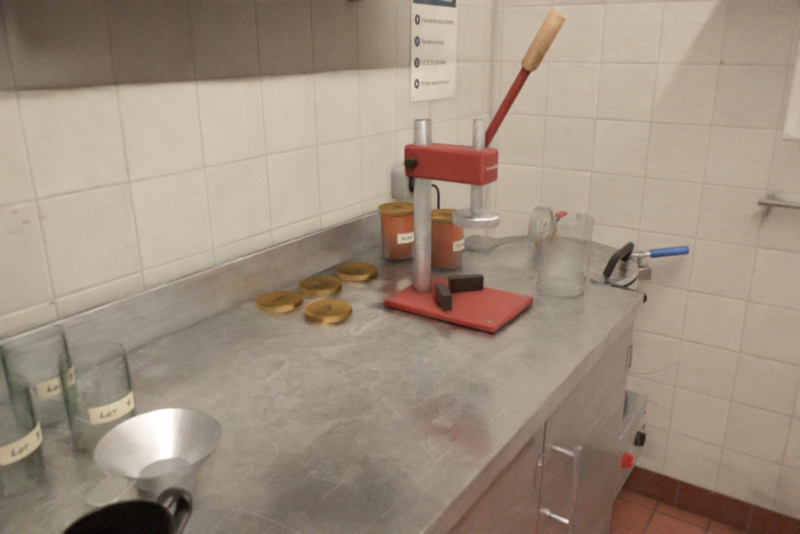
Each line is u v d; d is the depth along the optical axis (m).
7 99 0.891
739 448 1.893
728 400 1.874
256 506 0.731
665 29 1.710
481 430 0.871
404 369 1.033
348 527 0.699
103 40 0.987
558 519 1.095
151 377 1.013
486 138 1.197
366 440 0.850
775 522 1.893
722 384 1.872
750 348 1.804
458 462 0.805
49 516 0.717
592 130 1.884
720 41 1.649
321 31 1.368
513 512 0.958
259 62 1.245
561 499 1.153
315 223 1.457
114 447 0.746
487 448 0.833
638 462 2.082
